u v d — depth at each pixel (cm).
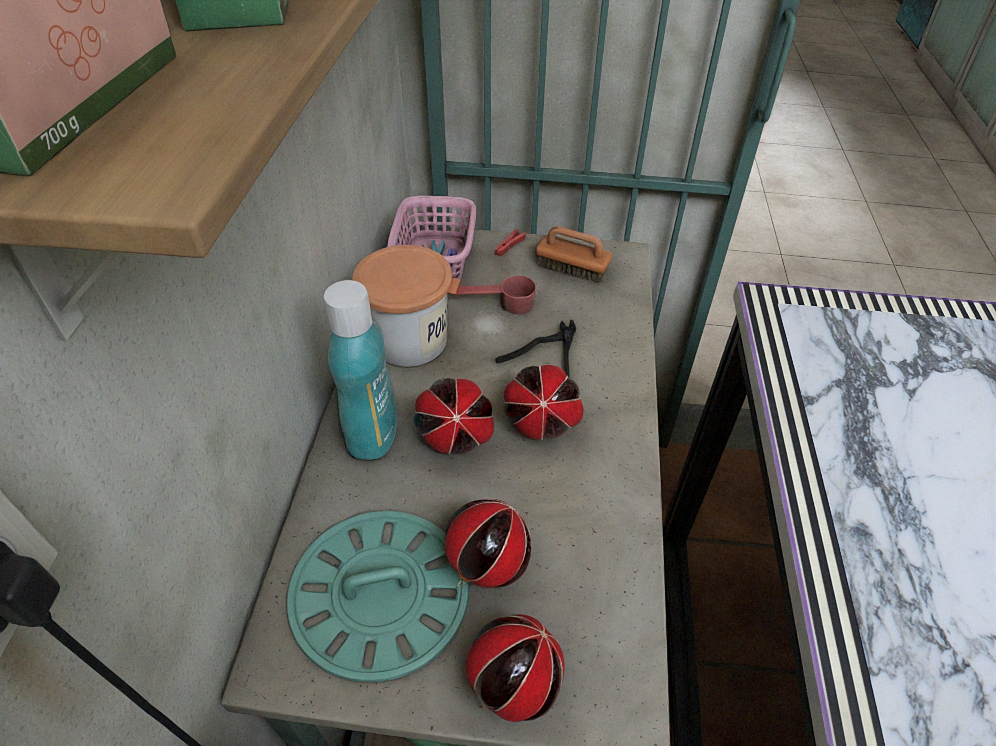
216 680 69.8
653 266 145.9
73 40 29.6
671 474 179.0
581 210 133.4
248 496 74.4
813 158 288.1
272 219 74.1
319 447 89.6
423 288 92.2
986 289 231.6
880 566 68.5
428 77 116.7
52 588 34.7
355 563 78.0
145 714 56.5
